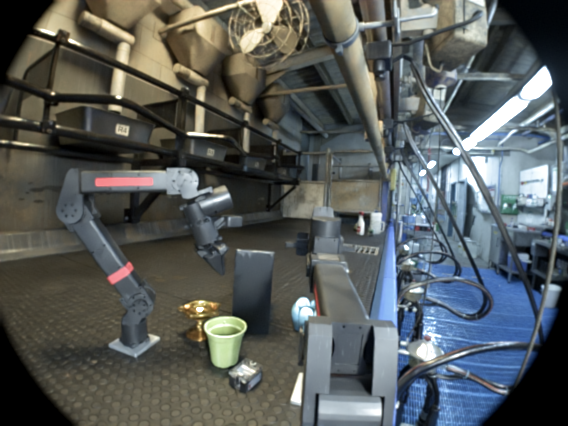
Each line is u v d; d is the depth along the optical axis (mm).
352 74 571
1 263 1014
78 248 1436
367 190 3780
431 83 858
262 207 3784
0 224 1105
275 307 888
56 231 1367
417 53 1506
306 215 4165
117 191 559
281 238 2312
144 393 445
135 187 569
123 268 568
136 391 447
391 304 840
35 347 507
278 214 4228
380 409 217
